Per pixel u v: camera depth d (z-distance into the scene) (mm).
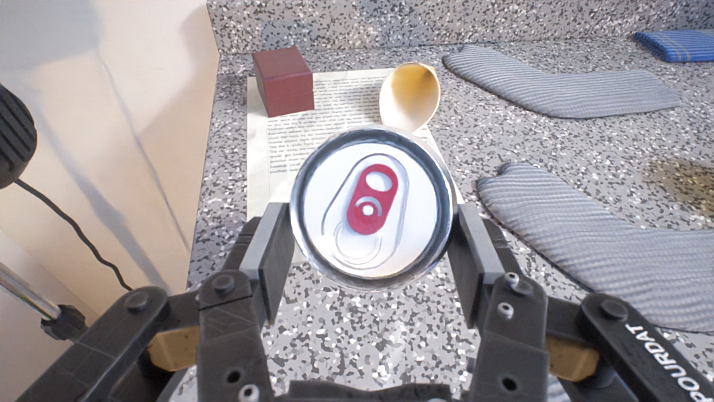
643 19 607
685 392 69
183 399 250
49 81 561
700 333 294
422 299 303
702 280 311
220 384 66
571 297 310
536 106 473
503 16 564
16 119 316
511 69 521
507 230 352
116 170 703
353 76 515
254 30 521
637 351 76
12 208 733
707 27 638
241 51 540
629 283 308
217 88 485
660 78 541
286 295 301
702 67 566
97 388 72
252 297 90
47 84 564
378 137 122
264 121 444
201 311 86
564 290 313
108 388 74
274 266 112
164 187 754
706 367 277
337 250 125
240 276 96
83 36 522
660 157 429
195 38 547
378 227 121
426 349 277
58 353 902
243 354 71
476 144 432
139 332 82
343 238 124
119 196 753
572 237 335
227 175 385
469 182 391
